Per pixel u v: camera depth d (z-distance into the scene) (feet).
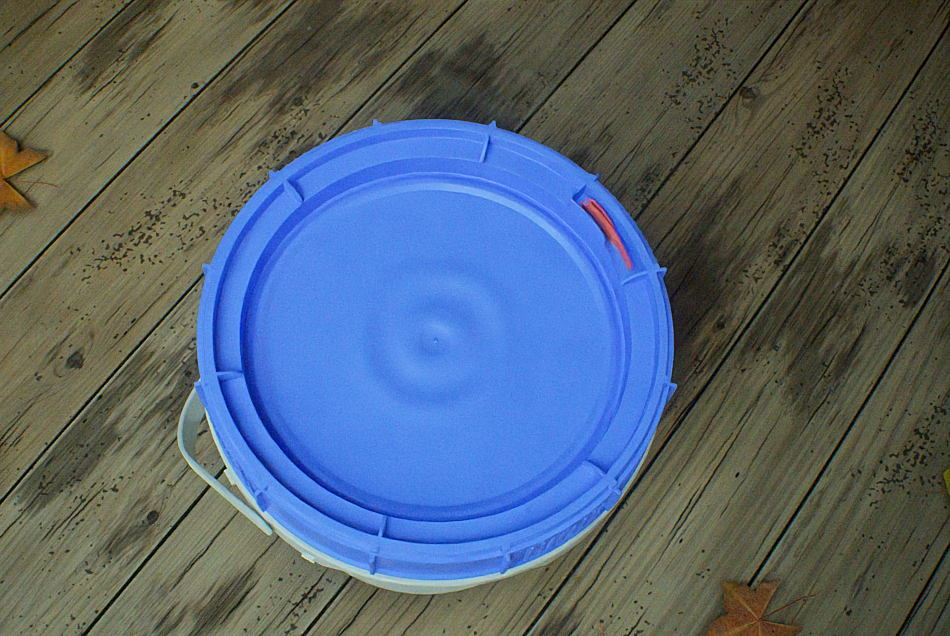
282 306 2.464
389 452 2.365
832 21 3.798
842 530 3.165
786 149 3.597
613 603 3.064
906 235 3.517
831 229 3.506
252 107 3.537
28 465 3.099
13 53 3.569
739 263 3.442
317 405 2.391
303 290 2.480
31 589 2.978
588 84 3.637
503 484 2.355
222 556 3.048
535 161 2.546
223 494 2.560
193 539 3.059
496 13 3.712
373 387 2.408
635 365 2.390
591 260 2.539
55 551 3.019
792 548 3.139
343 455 2.357
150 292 3.301
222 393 2.302
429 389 2.423
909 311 3.423
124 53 3.585
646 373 2.385
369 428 2.381
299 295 2.475
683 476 3.199
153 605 2.989
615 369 2.447
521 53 3.660
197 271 3.332
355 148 2.526
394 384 2.418
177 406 3.184
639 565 3.104
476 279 2.507
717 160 3.565
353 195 2.557
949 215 3.555
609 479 2.262
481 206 2.575
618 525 3.140
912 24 3.823
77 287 3.294
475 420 2.399
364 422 2.384
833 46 3.759
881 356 3.364
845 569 3.125
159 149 3.468
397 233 2.540
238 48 3.611
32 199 3.384
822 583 3.108
